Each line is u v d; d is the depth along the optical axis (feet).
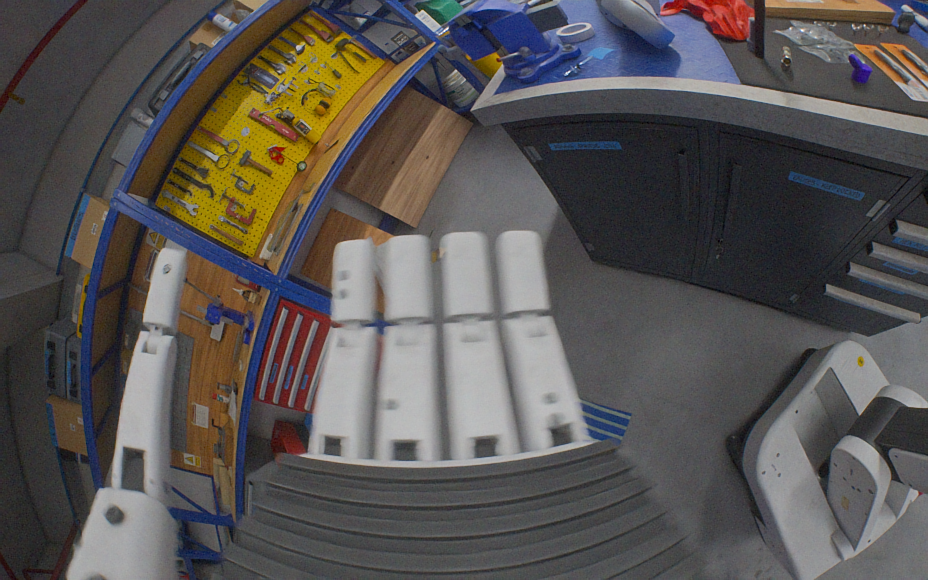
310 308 4.855
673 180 1.556
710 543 1.253
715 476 1.729
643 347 3.095
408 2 5.276
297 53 3.822
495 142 6.466
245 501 3.568
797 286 1.217
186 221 3.430
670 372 2.737
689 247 2.154
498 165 6.051
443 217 6.530
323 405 0.231
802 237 0.854
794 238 0.938
